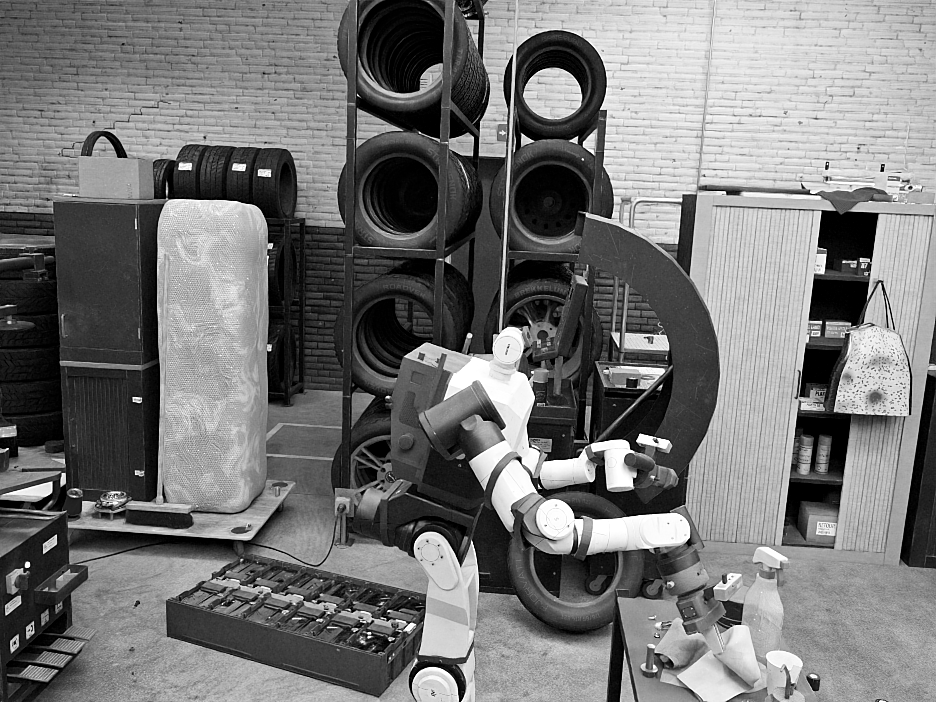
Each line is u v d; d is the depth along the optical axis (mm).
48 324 5124
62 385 4261
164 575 3906
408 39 4943
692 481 4378
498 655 3360
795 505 4779
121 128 7233
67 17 7091
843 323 4453
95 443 4320
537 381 3686
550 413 3686
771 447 4317
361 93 3985
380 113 4565
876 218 4462
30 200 7401
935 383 4197
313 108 7090
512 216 4297
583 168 4210
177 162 6622
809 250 4120
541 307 5205
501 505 1675
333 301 7382
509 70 5109
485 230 7335
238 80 7093
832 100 6804
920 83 6731
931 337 4149
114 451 4320
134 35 7081
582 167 4209
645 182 7020
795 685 1628
